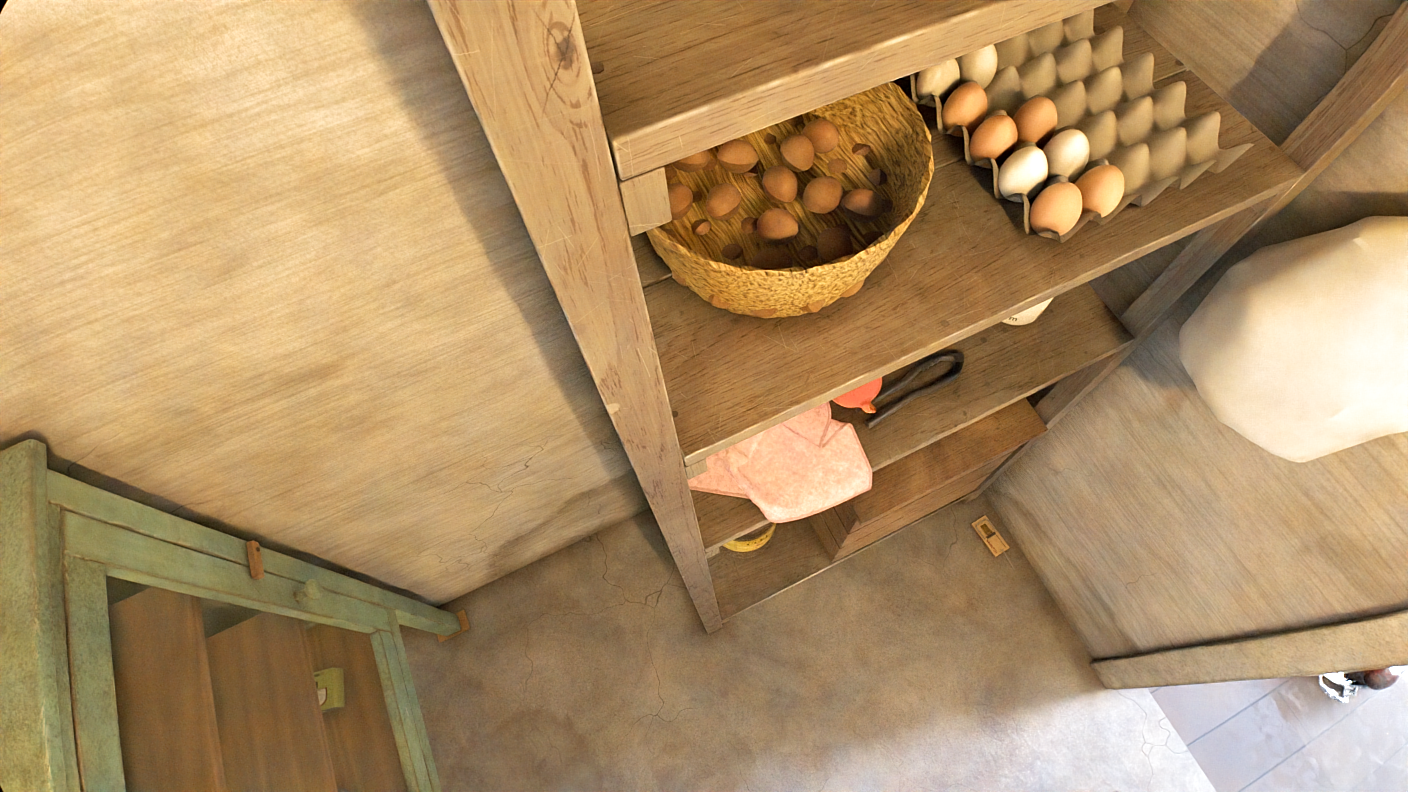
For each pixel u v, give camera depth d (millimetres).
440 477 1132
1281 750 1477
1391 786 1429
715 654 1608
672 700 1567
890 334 596
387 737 1191
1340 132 621
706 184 612
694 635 1628
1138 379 1083
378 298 734
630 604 1664
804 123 641
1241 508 992
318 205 606
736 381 581
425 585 1515
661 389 430
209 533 869
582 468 1367
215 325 664
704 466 590
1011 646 1594
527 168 238
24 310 556
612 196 268
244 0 448
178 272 597
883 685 1567
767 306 558
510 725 1554
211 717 763
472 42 191
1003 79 686
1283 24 679
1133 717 1519
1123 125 675
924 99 681
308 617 1033
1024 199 608
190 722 729
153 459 783
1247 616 1067
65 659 588
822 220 590
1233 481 986
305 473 947
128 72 450
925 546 1703
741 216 595
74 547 652
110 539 702
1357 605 871
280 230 609
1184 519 1113
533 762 1519
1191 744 1490
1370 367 622
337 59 508
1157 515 1170
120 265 565
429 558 1398
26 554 584
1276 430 718
